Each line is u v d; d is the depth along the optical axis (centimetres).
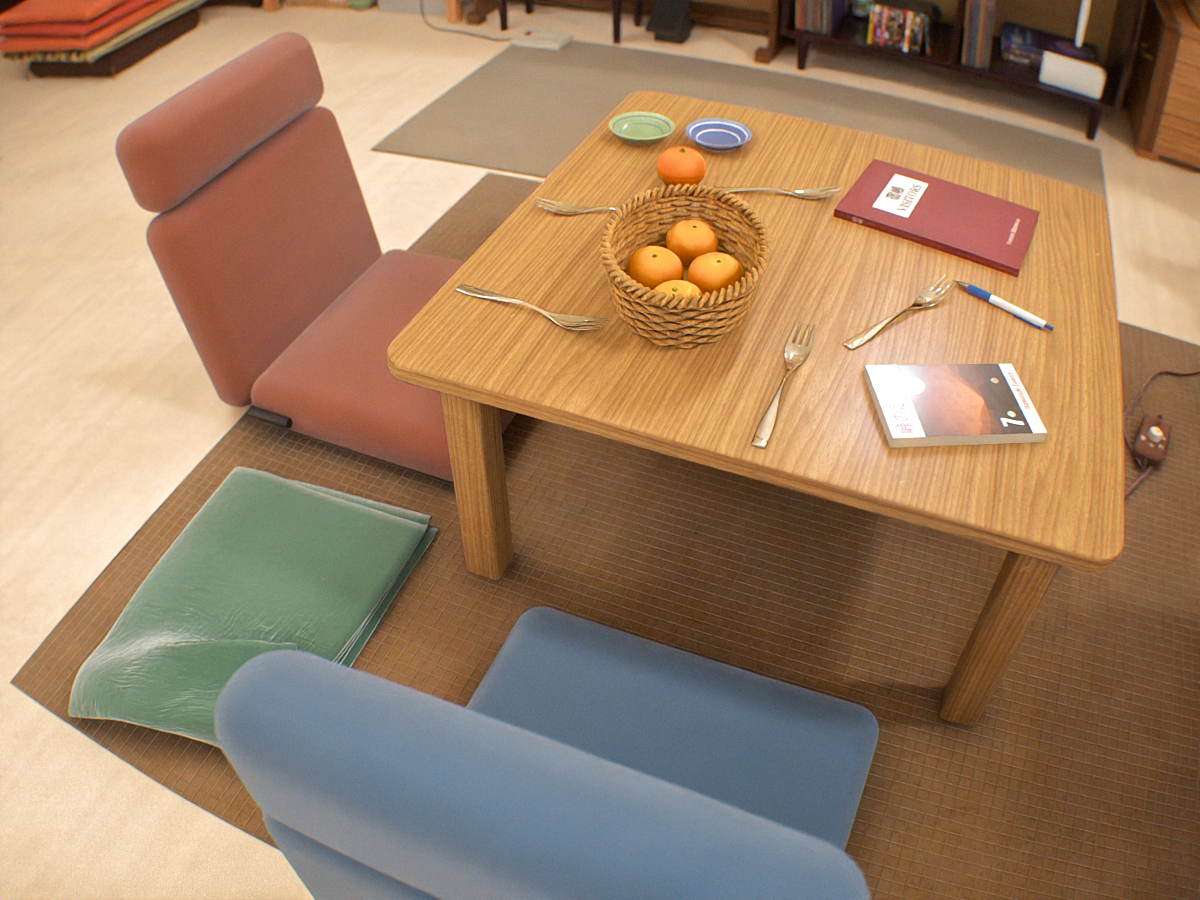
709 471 146.7
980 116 243.8
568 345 106.6
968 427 93.8
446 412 113.7
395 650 124.0
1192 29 201.9
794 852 51.0
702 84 254.0
